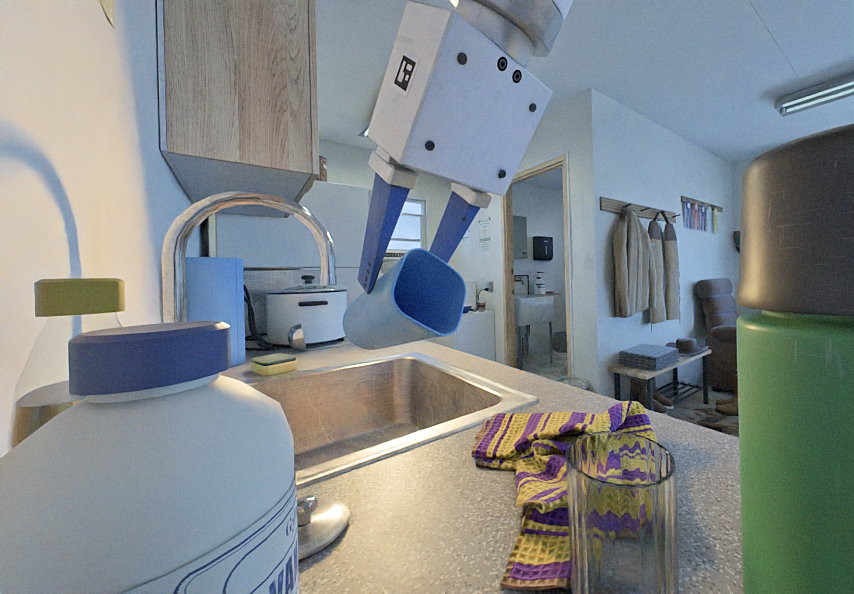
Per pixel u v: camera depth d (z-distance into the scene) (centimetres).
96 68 45.8
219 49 88.2
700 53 202.0
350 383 82.5
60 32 36.5
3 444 26.3
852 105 271.4
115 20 53.6
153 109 76.8
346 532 28.5
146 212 68.8
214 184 110.0
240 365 86.9
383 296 24.5
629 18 172.8
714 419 244.0
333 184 189.9
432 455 40.5
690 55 203.6
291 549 13.3
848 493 11.0
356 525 29.3
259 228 168.2
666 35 185.9
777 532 12.8
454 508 31.1
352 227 195.9
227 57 89.2
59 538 8.6
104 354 10.3
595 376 238.8
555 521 28.1
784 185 12.5
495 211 327.9
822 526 11.5
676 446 41.2
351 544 27.2
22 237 29.3
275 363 77.3
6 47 27.8
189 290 80.8
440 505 31.6
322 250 58.8
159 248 79.2
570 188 253.4
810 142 11.9
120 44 55.6
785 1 164.3
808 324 12.3
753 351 13.7
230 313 85.1
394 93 21.5
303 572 24.7
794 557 12.2
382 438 80.9
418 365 87.9
